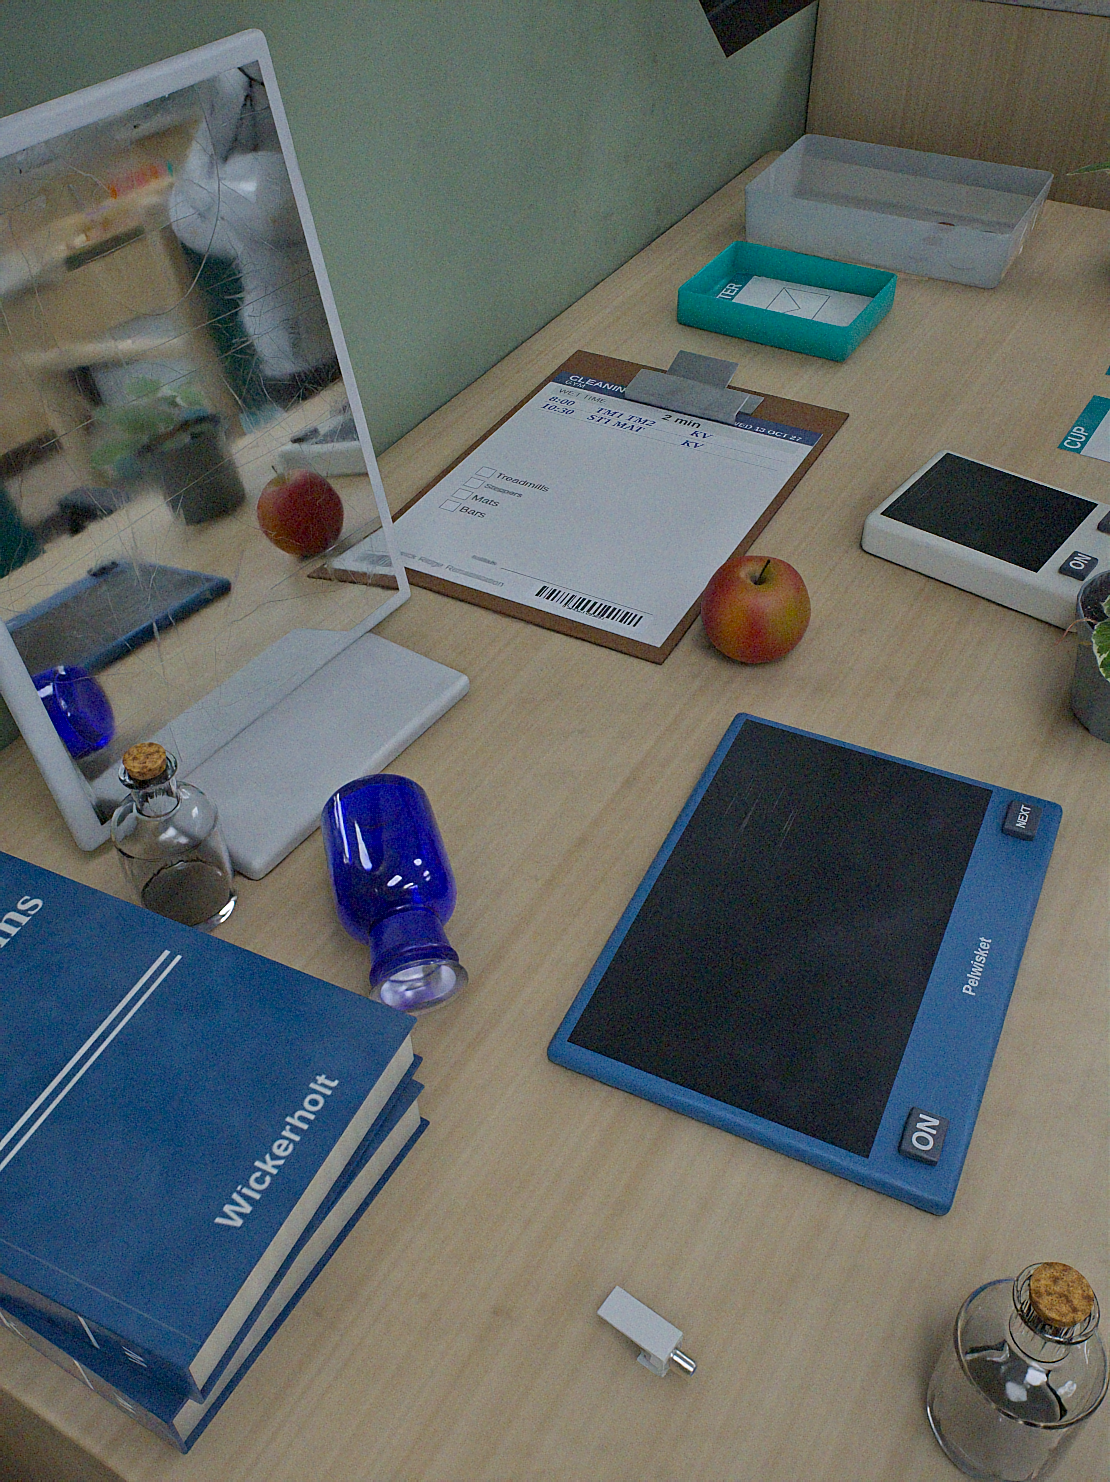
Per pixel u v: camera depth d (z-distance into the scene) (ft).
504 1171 1.847
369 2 2.686
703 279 3.749
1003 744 2.451
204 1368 1.532
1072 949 2.108
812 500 3.050
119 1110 1.703
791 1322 1.689
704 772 2.366
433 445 3.255
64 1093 1.722
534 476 3.122
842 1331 1.679
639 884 2.185
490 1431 1.600
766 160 4.583
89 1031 1.791
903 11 4.479
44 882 1.986
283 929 2.166
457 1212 1.805
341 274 2.896
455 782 2.405
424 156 3.008
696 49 3.960
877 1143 1.828
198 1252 1.563
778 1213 1.795
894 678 2.592
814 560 2.880
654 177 4.003
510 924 2.165
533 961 2.110
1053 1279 1.386
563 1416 1.611
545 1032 2.012
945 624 2.711
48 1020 1.805
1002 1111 1.901
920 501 2.871
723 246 4.073
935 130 4.652
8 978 1.858
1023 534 2.774
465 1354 1.667
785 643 2.548
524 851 2.280
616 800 2.365
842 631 2.701
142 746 2.002
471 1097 1.933
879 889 2.156
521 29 3.165
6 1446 2.123
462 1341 1.679
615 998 2.010
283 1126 1.682
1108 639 2.225
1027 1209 1.793
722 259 3.817
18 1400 1.645
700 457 3.170
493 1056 1.983
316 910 2.193
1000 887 2.156
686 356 3.416
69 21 2.111
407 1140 1.876
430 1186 1.833
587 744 2.471
